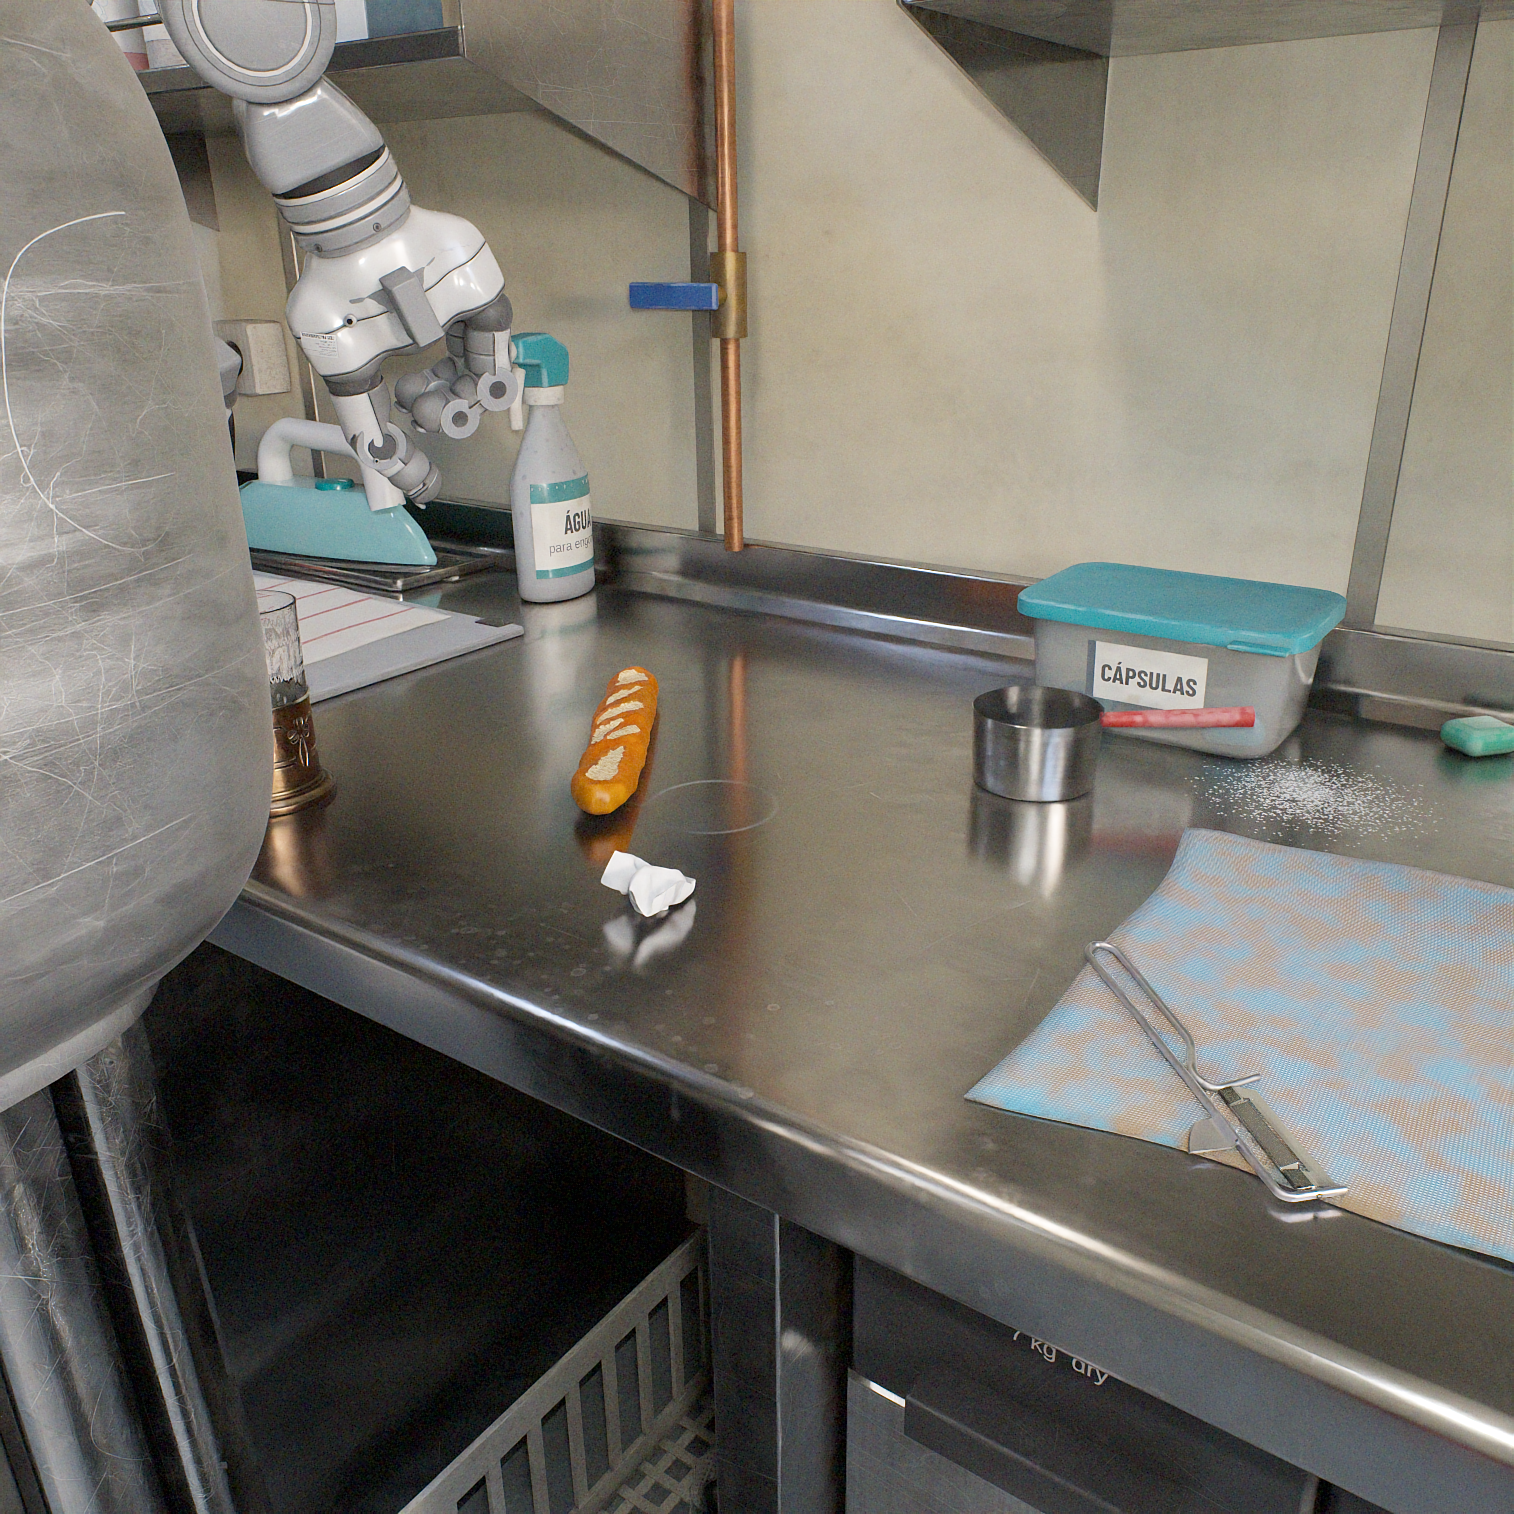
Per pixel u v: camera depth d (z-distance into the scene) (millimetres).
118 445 296
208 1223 1031
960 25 753
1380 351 887
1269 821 769
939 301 1060
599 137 995
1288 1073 536
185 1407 424
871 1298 617
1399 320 873
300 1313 1131
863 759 869
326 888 702
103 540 295
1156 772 842
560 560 1244
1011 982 605
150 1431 427
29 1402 369
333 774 841
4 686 281
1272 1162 483
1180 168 925
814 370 1147
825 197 1090
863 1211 500
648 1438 1412
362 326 634
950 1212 474
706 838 756
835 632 1152
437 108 1203
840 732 917
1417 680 916
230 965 997
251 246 1537
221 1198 1036
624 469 1310
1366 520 923
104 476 293
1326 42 851
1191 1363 431
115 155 290
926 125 1021
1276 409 937
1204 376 958
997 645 1090
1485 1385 391
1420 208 847
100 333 288
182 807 329
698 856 734
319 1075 1092
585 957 631
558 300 1292
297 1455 1164
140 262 297
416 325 622
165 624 315
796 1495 647
